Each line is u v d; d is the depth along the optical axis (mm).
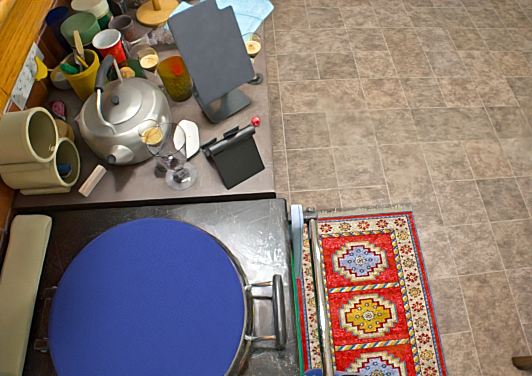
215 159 776
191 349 592
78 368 575
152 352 590
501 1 2652
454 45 2383
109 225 803
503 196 1809
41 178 762
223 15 757
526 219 1741
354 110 2100
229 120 920
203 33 751
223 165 791
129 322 614
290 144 1991
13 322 669
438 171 1891
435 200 1809
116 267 663
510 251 1662
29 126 744
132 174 849
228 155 787
